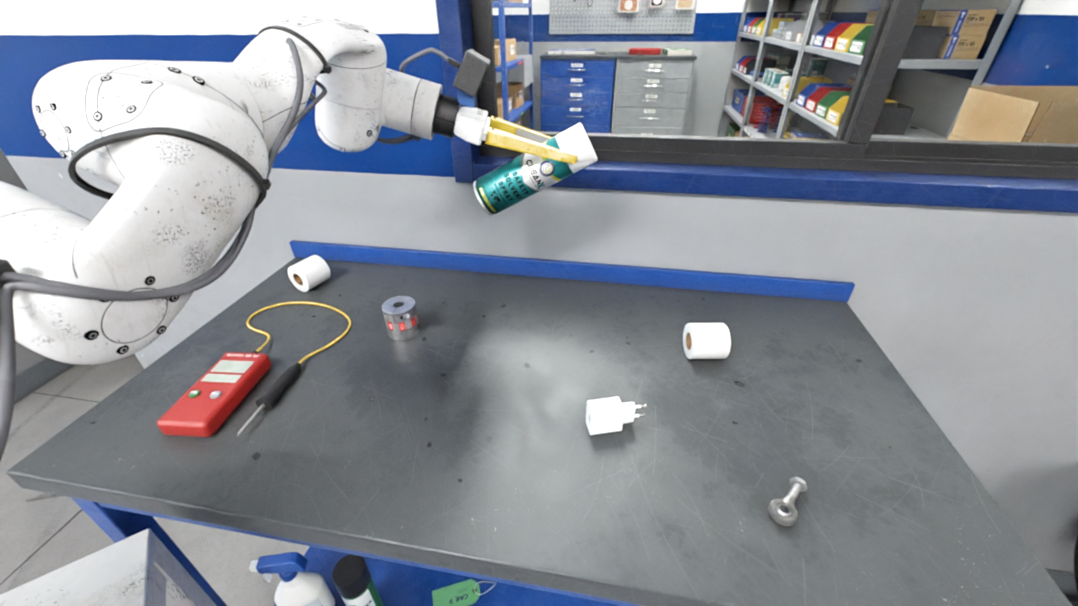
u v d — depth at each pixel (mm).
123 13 824
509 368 714
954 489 527
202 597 603
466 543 480
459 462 566
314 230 1012
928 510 506
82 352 268
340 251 1013
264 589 1249
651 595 442
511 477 547
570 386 678
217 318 839
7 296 237
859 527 490
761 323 809
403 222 959
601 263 923
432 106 594
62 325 253
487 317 833
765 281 870
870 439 590
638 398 656
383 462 567
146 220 273
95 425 623
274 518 506
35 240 259
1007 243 768
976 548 470
